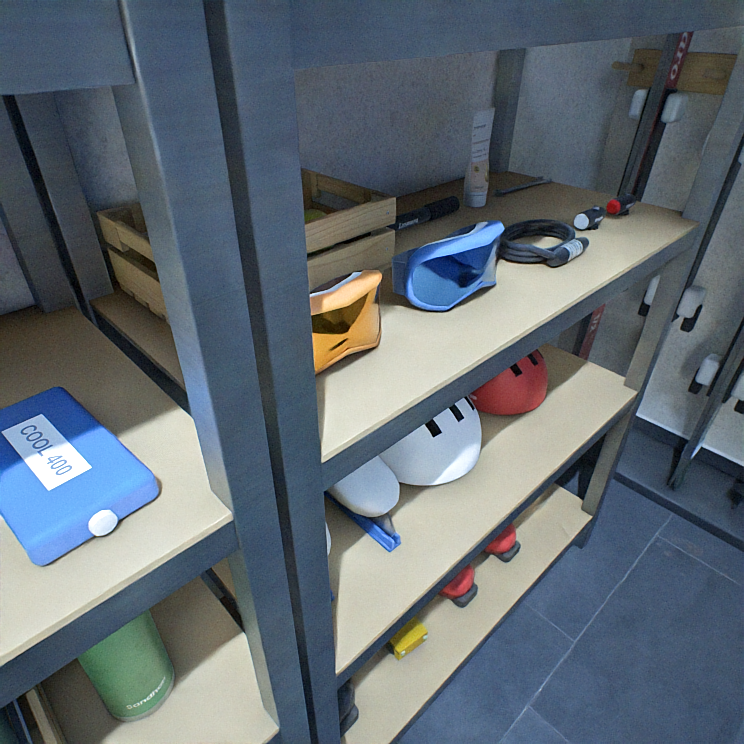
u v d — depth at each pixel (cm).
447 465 86.4
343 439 45.9
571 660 118.0
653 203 148.8
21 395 50.6
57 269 62.3
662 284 99.2
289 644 53.0
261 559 43.7
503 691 112.7
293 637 52.9
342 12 28.6
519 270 74.3
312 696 62.3
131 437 45.9
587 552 140.8
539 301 66.8
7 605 33.3
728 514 150.0
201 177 26.6
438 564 77.4
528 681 114.3
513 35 38.6
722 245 140.7
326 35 28.5
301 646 57.1
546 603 128.9
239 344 32.7
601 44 128.6
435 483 88.2
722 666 117.3
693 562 138.6
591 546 142.3
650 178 146.8
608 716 109.0
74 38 21.1
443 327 61.4
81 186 60.4
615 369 177.5
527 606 128.3
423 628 106.0
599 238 84.2
